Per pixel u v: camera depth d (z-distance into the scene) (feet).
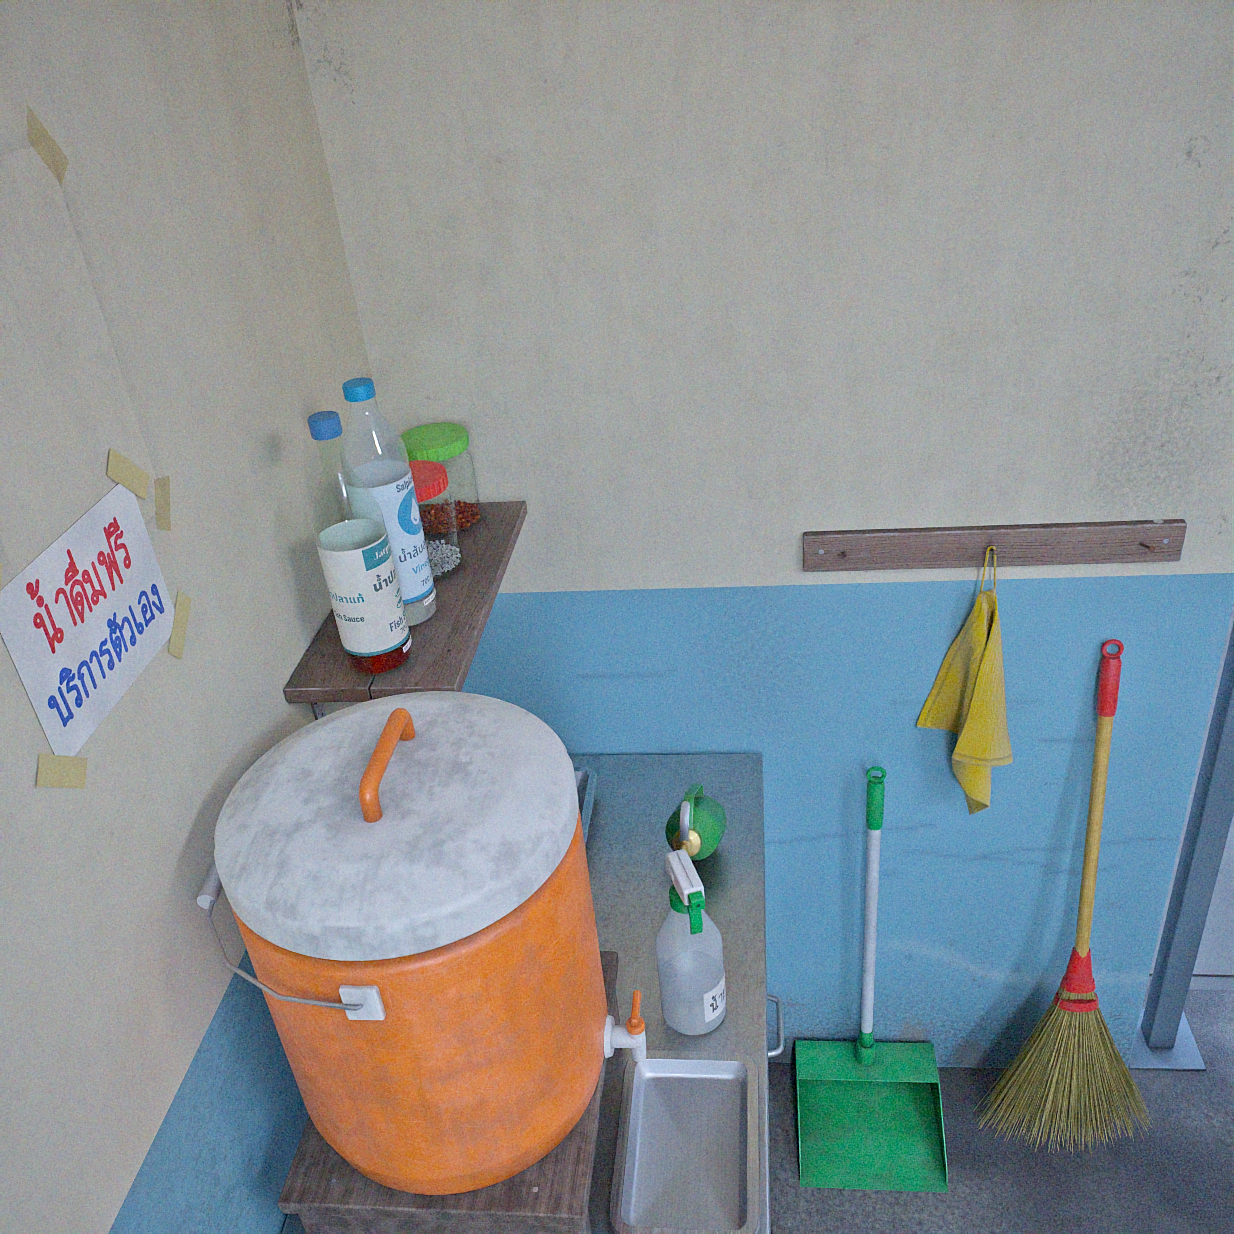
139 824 3.172
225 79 3.796
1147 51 4.177
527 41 4.359
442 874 2.948
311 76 4.501
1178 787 5.930
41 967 2.734
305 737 3.473
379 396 5.198
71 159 2.932
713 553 5.462
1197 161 4.355
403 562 4.247
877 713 5.866
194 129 3.578
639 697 5.959
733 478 5.244
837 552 5.328
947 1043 7.156
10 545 2.659
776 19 4.238
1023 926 6.561
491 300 4.910
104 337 3.060
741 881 5.212
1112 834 6.138
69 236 2.915
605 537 5.473
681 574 5.541
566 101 4.459
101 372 3.042
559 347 4.992
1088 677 5.628
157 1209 3.217
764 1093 4.268
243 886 3.016
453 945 2.988
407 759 3.318
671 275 4.778
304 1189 3.604
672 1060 4.335
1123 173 4.402
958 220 4.552
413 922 2.879
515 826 3.082
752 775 5.843
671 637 5.740
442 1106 3.245
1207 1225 6.282
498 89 4.459
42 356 2.794
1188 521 5.139
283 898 2.949
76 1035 2.864
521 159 4.590
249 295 3.936
